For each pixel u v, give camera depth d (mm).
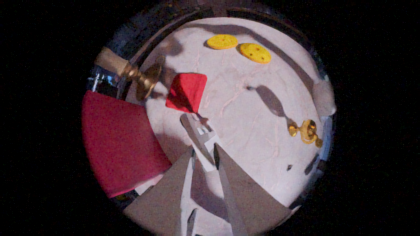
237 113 176
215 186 164
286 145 131
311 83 94
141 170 102
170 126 215
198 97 173
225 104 185
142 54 380
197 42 243
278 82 153
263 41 171
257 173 144
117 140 85
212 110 191
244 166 156
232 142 171
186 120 80
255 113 165
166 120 222
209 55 215
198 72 215
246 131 166
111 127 82
